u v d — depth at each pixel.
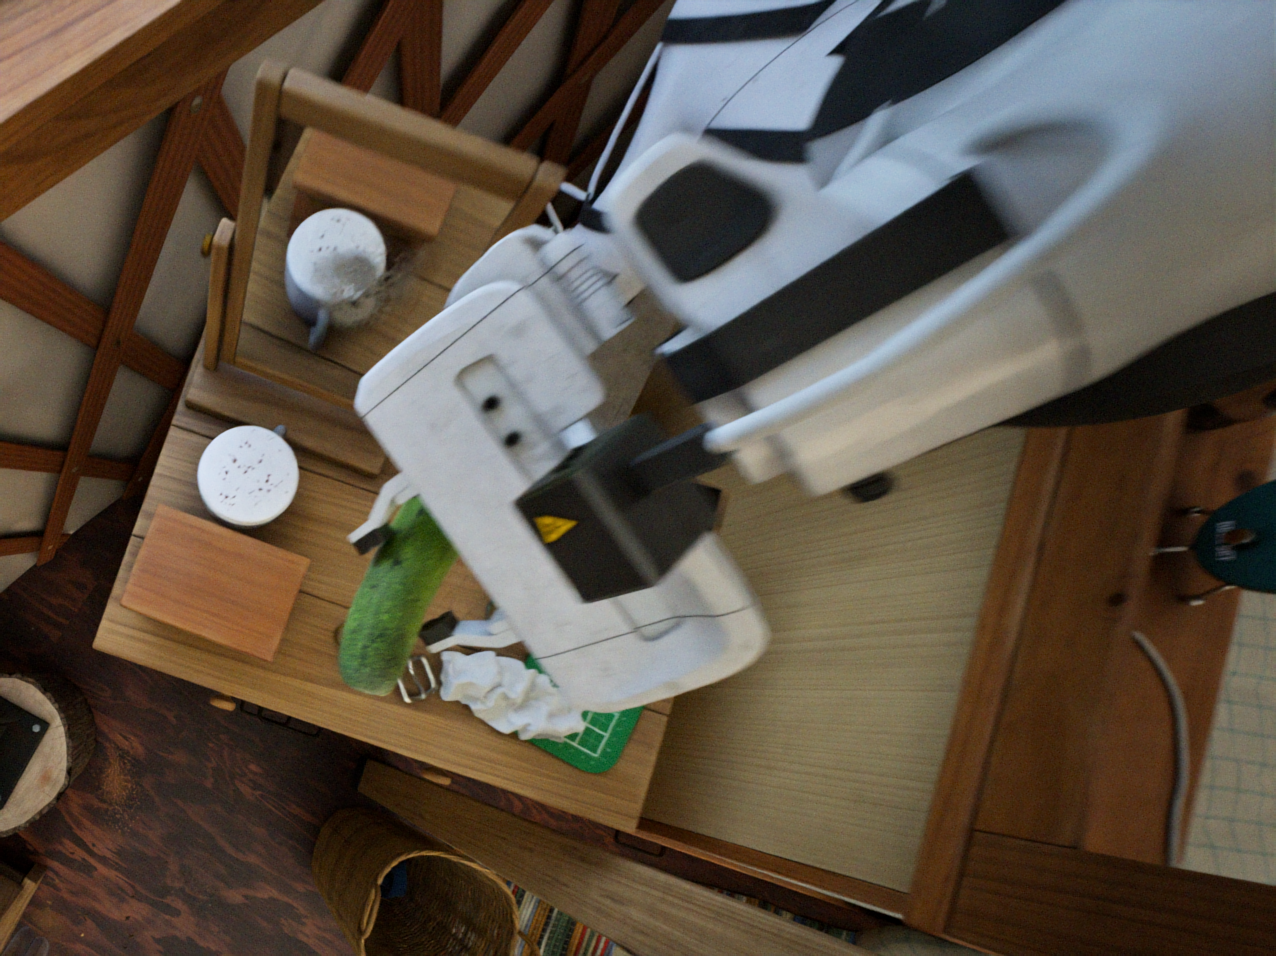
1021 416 0.193
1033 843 0.372
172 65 0.443
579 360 0.192
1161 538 0.416
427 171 0.296
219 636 0.478
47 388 0.842
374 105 0.279
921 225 0.123
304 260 0.382
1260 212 0.104
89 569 1.398
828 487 0.163
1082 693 0.373
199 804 1.361
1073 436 0.418
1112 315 0.117
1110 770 0.405
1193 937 0.307
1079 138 0.112
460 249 0.331
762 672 0.609
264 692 0.540
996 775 0.398
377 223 0.335
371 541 0.278
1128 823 0.403
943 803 0.419
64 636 1.388
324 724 0.538
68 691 1.227
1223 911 0.301
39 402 0.860
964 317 0.101
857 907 0.991
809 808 0.525
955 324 0.101
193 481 0.553
